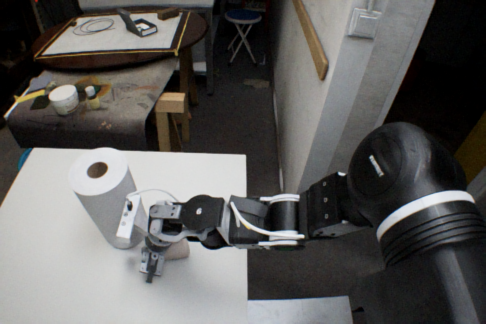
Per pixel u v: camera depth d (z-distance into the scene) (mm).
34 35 2204
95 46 1221
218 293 608
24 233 656
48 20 3098
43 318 521
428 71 2967
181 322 558
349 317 799
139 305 574
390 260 226
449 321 131
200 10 1806
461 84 2856
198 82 2445
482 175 1326
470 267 141
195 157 883
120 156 565
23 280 572
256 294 1283
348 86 885
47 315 527
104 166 562
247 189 1703
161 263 574
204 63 2222
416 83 2734
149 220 498
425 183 218
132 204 499
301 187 1279
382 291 210
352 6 696
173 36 1301
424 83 2755
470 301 127
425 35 2825
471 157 1656
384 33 744
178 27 1378
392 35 746
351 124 1001
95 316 544
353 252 1450
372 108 945
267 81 2482
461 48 2888
